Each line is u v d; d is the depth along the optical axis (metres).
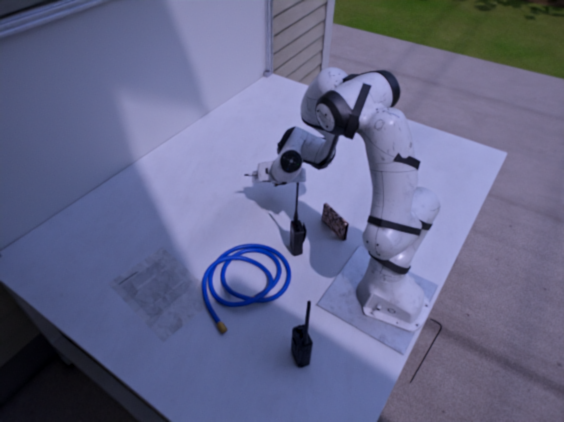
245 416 1.062
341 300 1.297
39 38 1.252
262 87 2.240
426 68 4.026
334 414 1.068
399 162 0.944
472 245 2.456
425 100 3.608
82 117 1.481
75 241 1.463
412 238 1.022
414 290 1.223
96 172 1.633
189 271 1.378
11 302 1.616
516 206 2.693
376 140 0.935
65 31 1.308
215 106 2.083
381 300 1.219
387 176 0.964
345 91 0.946
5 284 1.335
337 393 1.105
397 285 1.188
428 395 1.842
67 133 1.458
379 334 1.218
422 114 3.451
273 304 1.294
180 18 1.667
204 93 1.973
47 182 1.472
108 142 1.621
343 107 0.931
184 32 1.715
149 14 1.539
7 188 1.360
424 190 1.090
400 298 1.199
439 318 2.111
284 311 1.277
